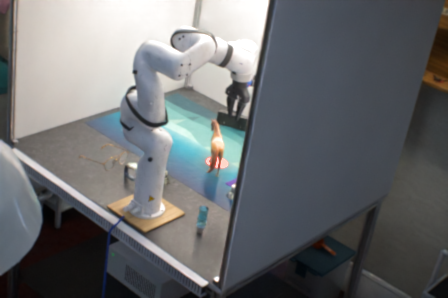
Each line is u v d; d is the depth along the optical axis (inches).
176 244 103.06
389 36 100.61
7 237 35.86
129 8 127.01
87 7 120.31
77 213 165.45
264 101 85.21
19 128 120.34
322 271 140.67
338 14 89.06
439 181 135.32
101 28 124.29
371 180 115.54
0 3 128.88
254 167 89.42
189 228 106.62
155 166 103.34
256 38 132.38
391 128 113.07
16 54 113.00
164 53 95.41
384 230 145.57
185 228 106.49
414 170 137.99
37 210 39.11
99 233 160.45
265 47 81.76
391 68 104.91
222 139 129.91
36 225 38.41
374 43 98.39
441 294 128.20
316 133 96.98
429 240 139.77
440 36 127.55
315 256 144.34
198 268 99.32
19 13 111.40
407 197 140.41
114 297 130.29
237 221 91.66
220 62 103.46
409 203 140.46
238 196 90.09
